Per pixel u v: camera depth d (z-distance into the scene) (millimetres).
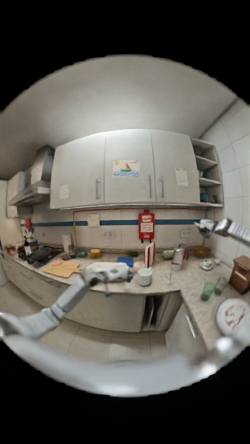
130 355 422
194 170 639
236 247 505
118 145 655
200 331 184
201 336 159
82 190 736
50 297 688
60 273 632
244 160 285
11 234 998
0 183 612
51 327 141
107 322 664
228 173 523
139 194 711
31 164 1013
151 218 1008
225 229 271
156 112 524
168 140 613
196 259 830
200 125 524
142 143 639
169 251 947
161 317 630
